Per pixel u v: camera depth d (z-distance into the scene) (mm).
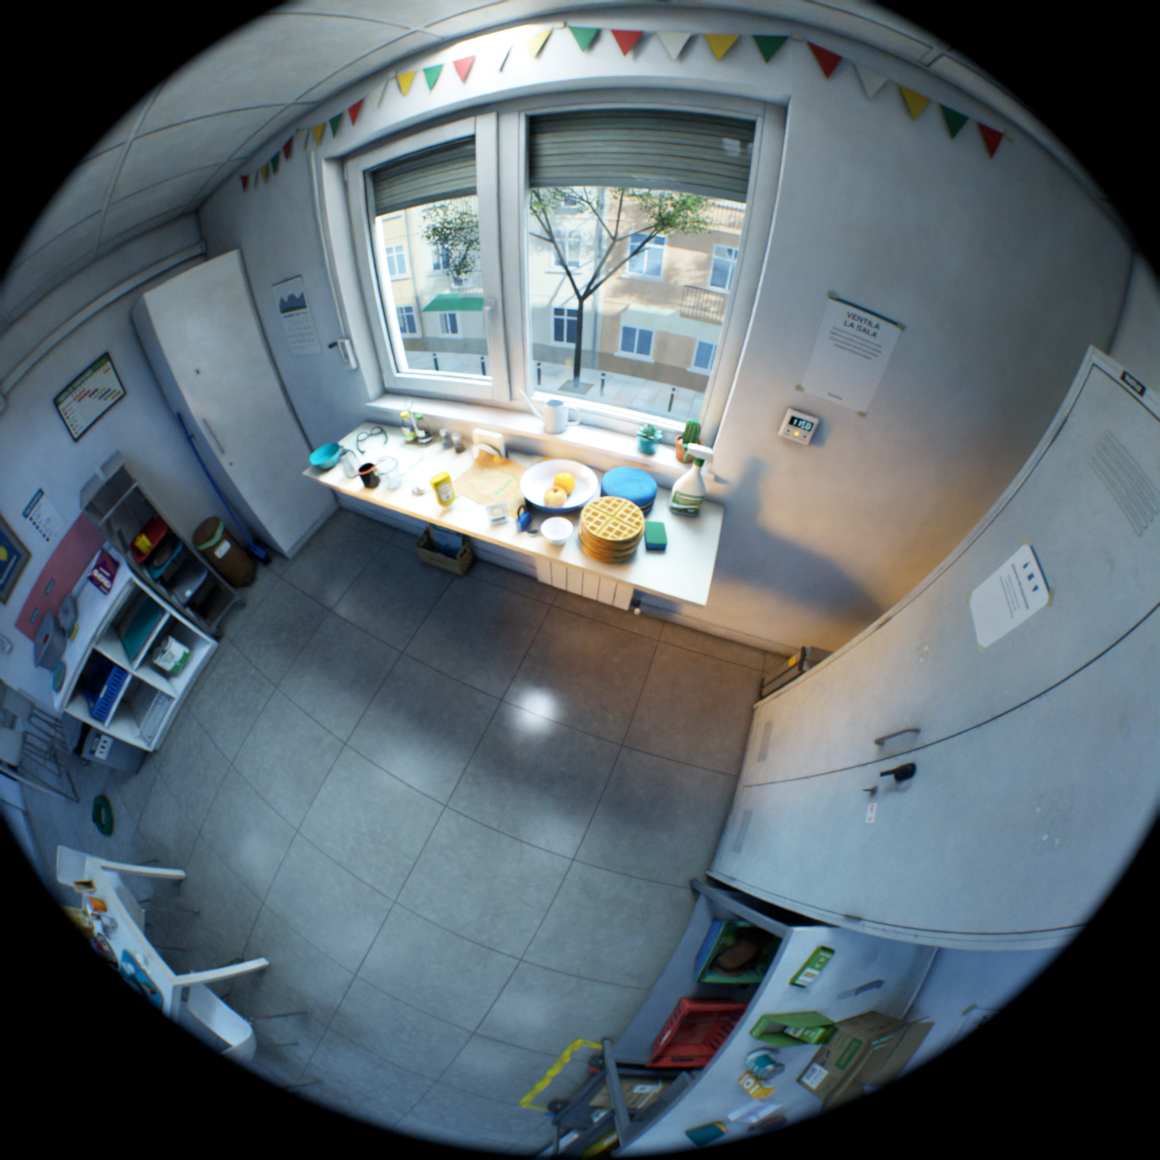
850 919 330
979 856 176
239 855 828
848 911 355
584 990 685
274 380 1523
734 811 1213
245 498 1611
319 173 589
